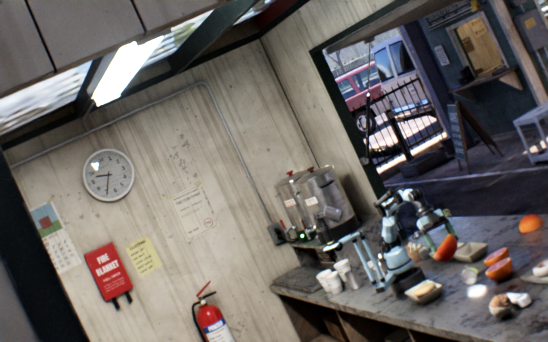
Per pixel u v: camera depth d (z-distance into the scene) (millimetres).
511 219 3566
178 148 4587
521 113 10508
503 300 2481
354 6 3639
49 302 860
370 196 4317
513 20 10146
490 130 11331
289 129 4817
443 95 11559
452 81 11741
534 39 10039
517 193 7621
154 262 4415
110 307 4292
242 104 4757
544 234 3121
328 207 2992
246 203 4646
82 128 4441
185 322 4400
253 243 4611
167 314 4379
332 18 3887
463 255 3359
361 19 3628
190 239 4503
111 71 2764
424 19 11702
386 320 3114
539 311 2405
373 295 3444
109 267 4295
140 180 4484
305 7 4112
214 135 4668
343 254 4041
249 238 4610
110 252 4313
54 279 866
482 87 11111
